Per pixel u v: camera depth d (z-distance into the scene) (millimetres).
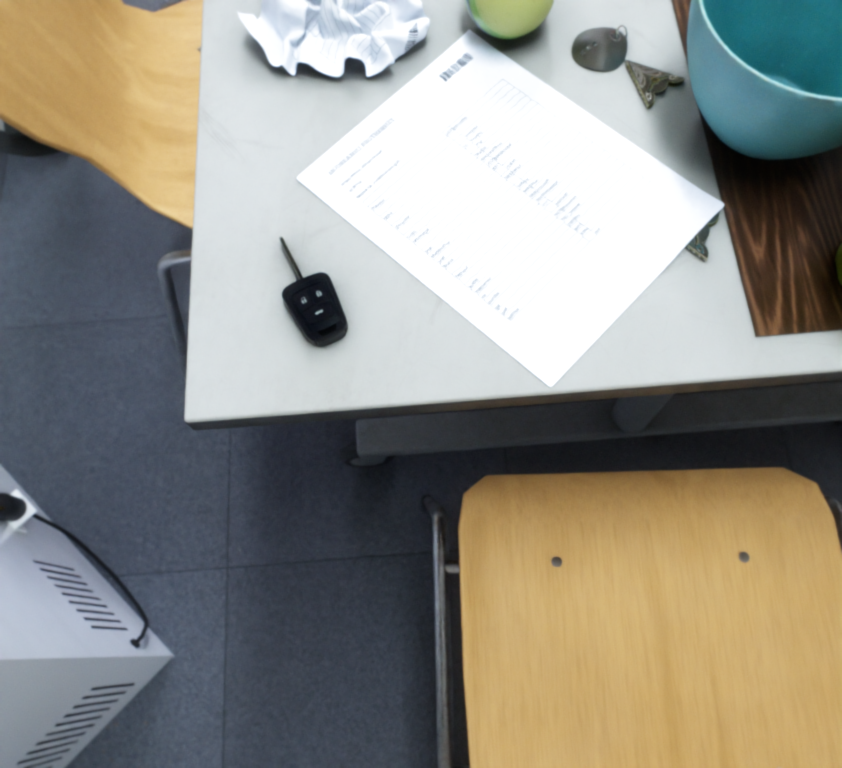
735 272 548
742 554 752
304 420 536
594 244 560
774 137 503
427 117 607
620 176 580
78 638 918
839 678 709
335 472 1266
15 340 1376
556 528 769
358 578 1202
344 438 1287
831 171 574
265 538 1231
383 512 1239
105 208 1473
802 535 757
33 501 1264
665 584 745
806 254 549
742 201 567
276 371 532
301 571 1209
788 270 545
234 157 600
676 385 522
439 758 718
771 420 1113
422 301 548
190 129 967
